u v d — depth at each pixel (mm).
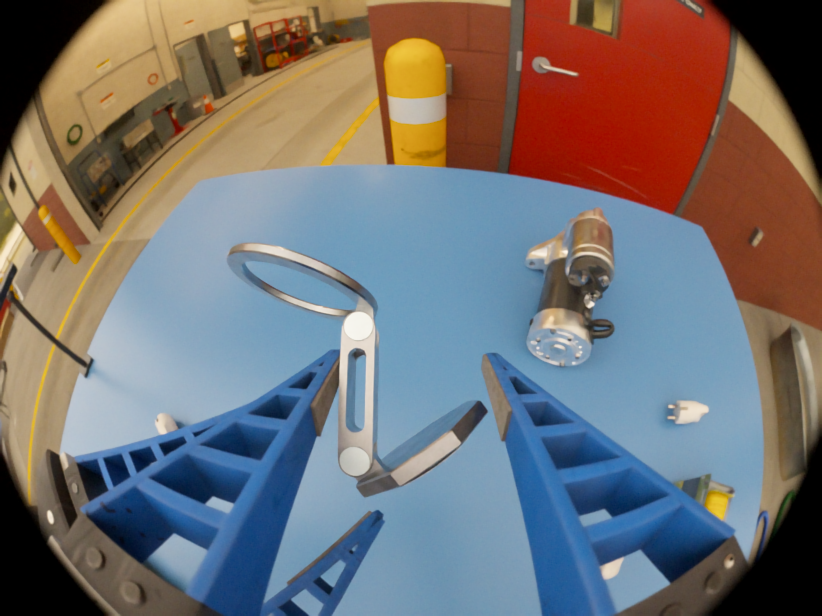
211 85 5075
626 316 440
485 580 252
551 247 454
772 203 597
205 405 400
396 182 677
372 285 509
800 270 673
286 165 2317
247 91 5033
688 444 296
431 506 317
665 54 468
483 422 373
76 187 1826
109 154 2881
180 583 214
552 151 1028
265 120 3240
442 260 530
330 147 2420
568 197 625
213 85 4974
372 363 87
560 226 568
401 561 276
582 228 341
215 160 2707
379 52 815
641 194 1036
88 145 2287
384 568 271
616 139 878
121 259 1935
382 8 655
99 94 1963
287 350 450
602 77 688
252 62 5986
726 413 300
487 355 93
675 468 282
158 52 2772
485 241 551
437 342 443
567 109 854
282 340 461
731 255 1031
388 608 236
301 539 292
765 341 1022
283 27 5923
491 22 646
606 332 331
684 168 824
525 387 75
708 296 444
